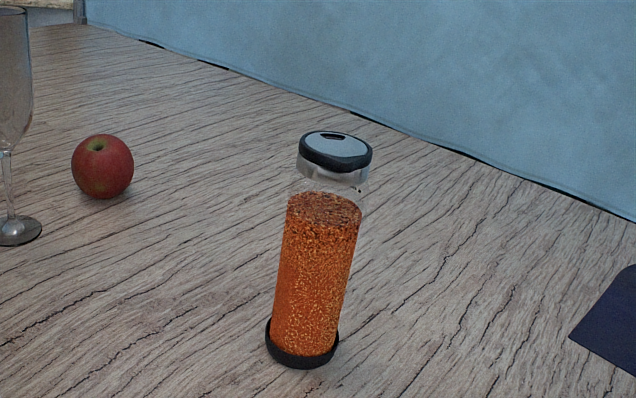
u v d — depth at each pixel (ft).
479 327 1.675
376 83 3.190
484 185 2.664
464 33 2.791
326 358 1.410
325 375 1.404
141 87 3.170
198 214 2.009
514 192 2.650
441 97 2.962
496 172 2.843
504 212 2.431
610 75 2.475
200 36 3.825
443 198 2.457
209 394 1.285
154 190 2.114
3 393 1.160
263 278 1.732
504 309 1.778
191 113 2.906
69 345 1.336
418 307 1.722
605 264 2.152
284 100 3.330
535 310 1.797
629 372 1.564
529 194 2.659
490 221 2.330
